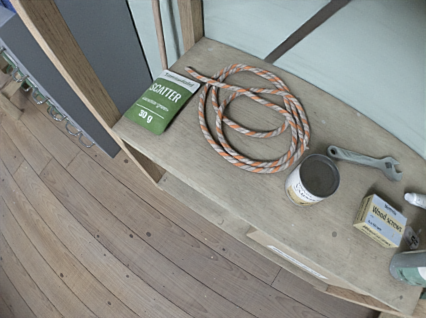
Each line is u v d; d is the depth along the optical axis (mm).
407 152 412
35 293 794
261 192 397
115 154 1058
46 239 906
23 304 765
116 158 1062
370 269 323
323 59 427
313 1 331
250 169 405
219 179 410
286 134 442
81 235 915
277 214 379
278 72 511
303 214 376
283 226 370
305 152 424
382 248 336
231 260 858
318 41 399
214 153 431
